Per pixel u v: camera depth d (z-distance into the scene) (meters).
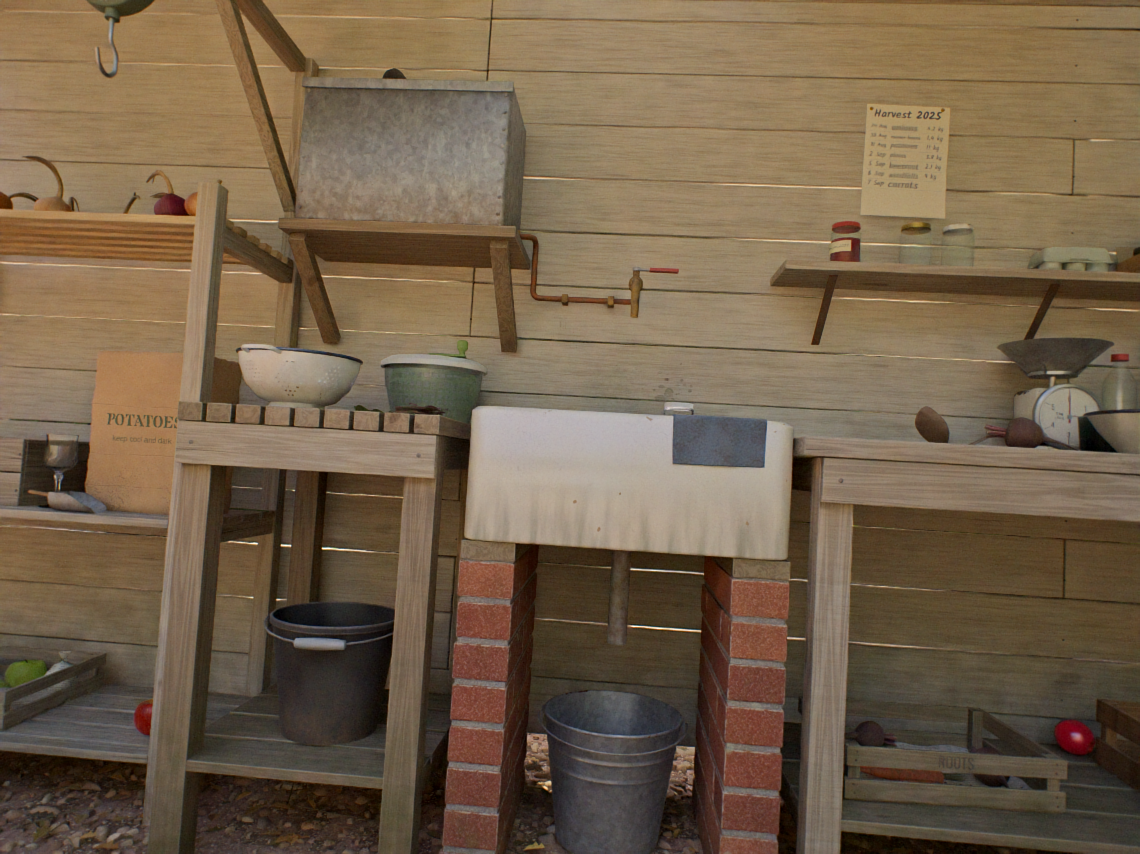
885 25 1.991
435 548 1.413
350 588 1.996
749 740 1.342
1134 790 1.522
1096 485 1.289
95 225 1.740
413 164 1.759
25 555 2.063
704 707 1.654
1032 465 1.293
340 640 1.467
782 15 2.006
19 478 1.673
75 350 2.089
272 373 1.445
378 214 1.758
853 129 1.976
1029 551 1.883
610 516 1.372
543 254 2.014
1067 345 1.680
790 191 1.978
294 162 2.026
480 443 1.398
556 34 2.047
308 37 2.096
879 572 1.905
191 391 1.587
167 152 2.103
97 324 2.089
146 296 2.084
